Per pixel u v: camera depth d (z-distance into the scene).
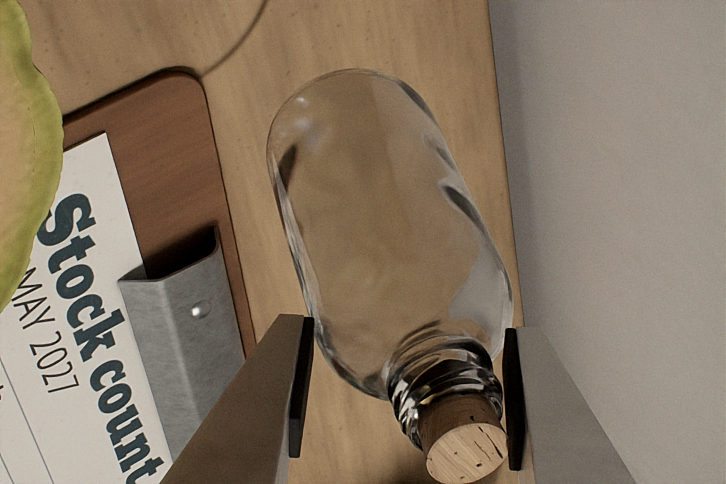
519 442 0.242
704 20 0.376
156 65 0.381
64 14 0.354
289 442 0.244
